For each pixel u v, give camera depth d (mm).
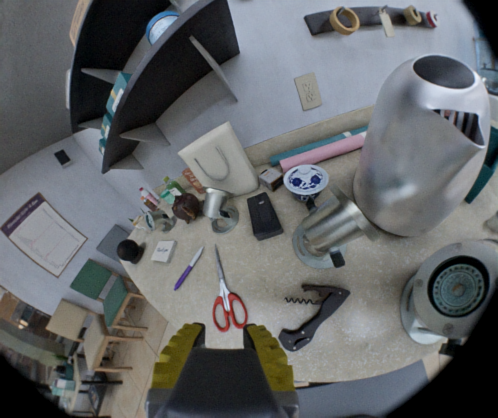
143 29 163
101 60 160
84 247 579
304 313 67
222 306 115
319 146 299
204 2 55
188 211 310
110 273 622
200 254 234
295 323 61
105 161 354
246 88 305
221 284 153
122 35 135
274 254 166
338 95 231
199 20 82
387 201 62
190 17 72
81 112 265
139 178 783
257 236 189
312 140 343
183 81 260
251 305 107
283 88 278
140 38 192
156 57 119
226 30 124
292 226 192
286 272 129
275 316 80
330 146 249
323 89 239
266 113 344
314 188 168
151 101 256
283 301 94
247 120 375
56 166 493
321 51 167
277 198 274
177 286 169
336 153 242
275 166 395
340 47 134
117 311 322
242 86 303
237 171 306
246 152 439
